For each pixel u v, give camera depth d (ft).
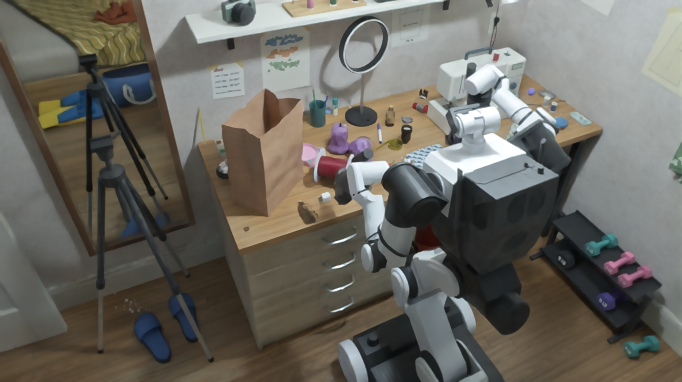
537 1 8.150
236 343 7.260
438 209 3.999
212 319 7.547
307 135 7.132
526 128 4.596
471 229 4.199
